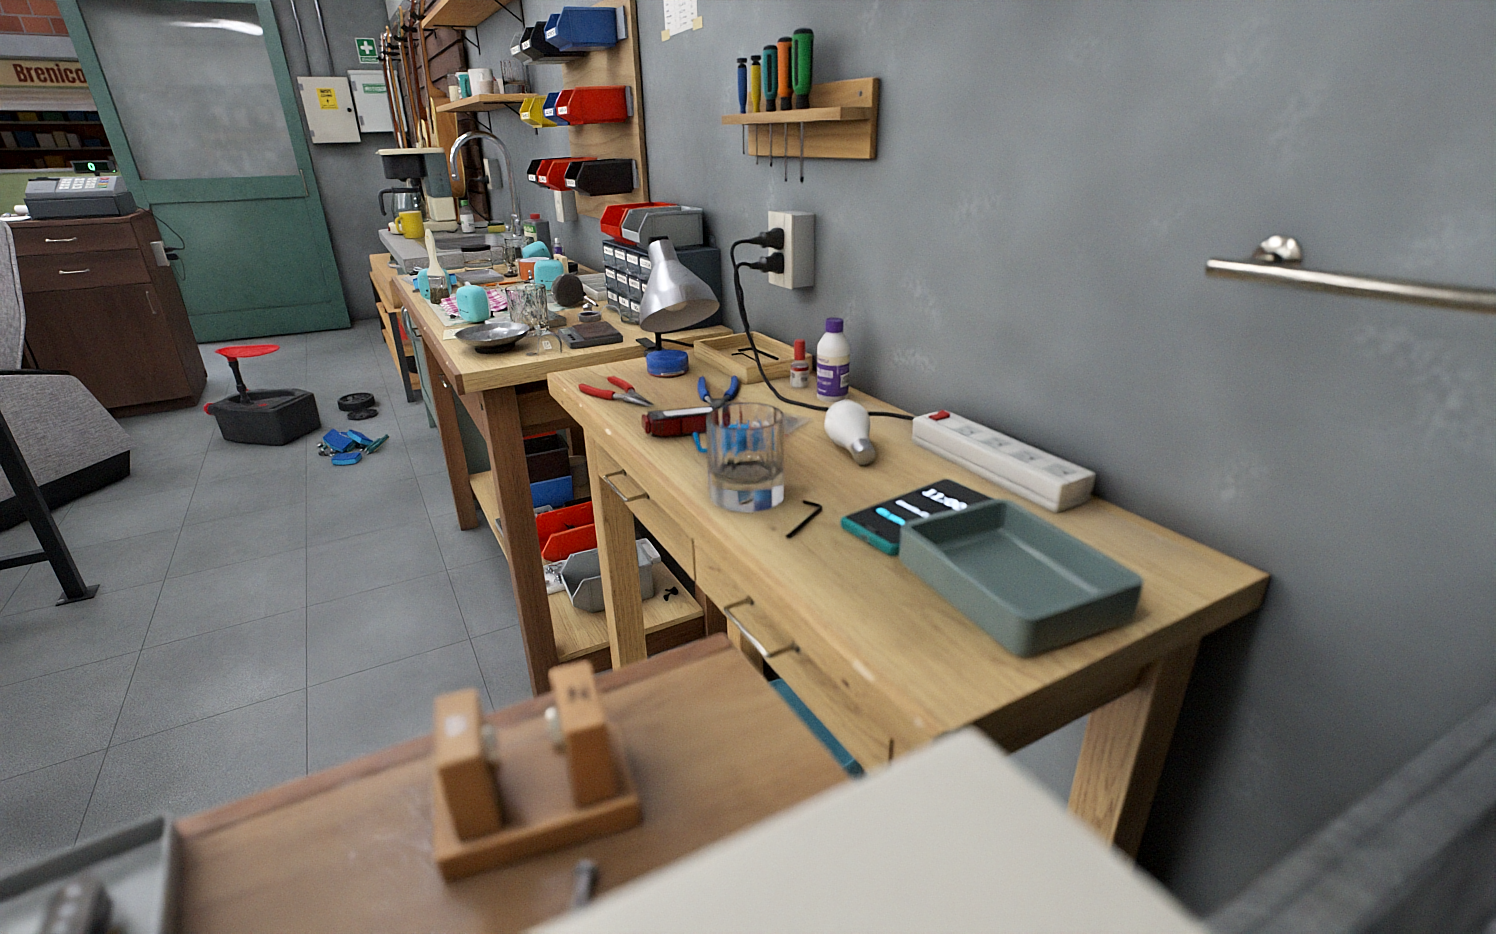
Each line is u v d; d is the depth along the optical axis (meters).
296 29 4.847
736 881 0.198
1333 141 0.560
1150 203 0.693
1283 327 0.617
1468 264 0.510
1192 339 0.686
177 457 3.226
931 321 0.991
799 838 0.209
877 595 0.657
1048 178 0.784
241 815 0.396
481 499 2.363
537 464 2.214
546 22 1.763
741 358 1.327
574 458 2.461
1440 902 0.409
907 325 1.036
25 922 0.342
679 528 0.997
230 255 4.971
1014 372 0.884
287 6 4.786
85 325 3.494
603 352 1.388
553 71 2.164
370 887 0.356
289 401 3.370
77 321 3.475
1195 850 0.804
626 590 1.437
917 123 0.933
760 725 0.448
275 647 1.980
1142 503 0.770
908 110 0.942
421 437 3.366
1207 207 0.649
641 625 1.485
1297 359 0.613
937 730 0.507
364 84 5.017
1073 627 0.577
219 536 2.557
